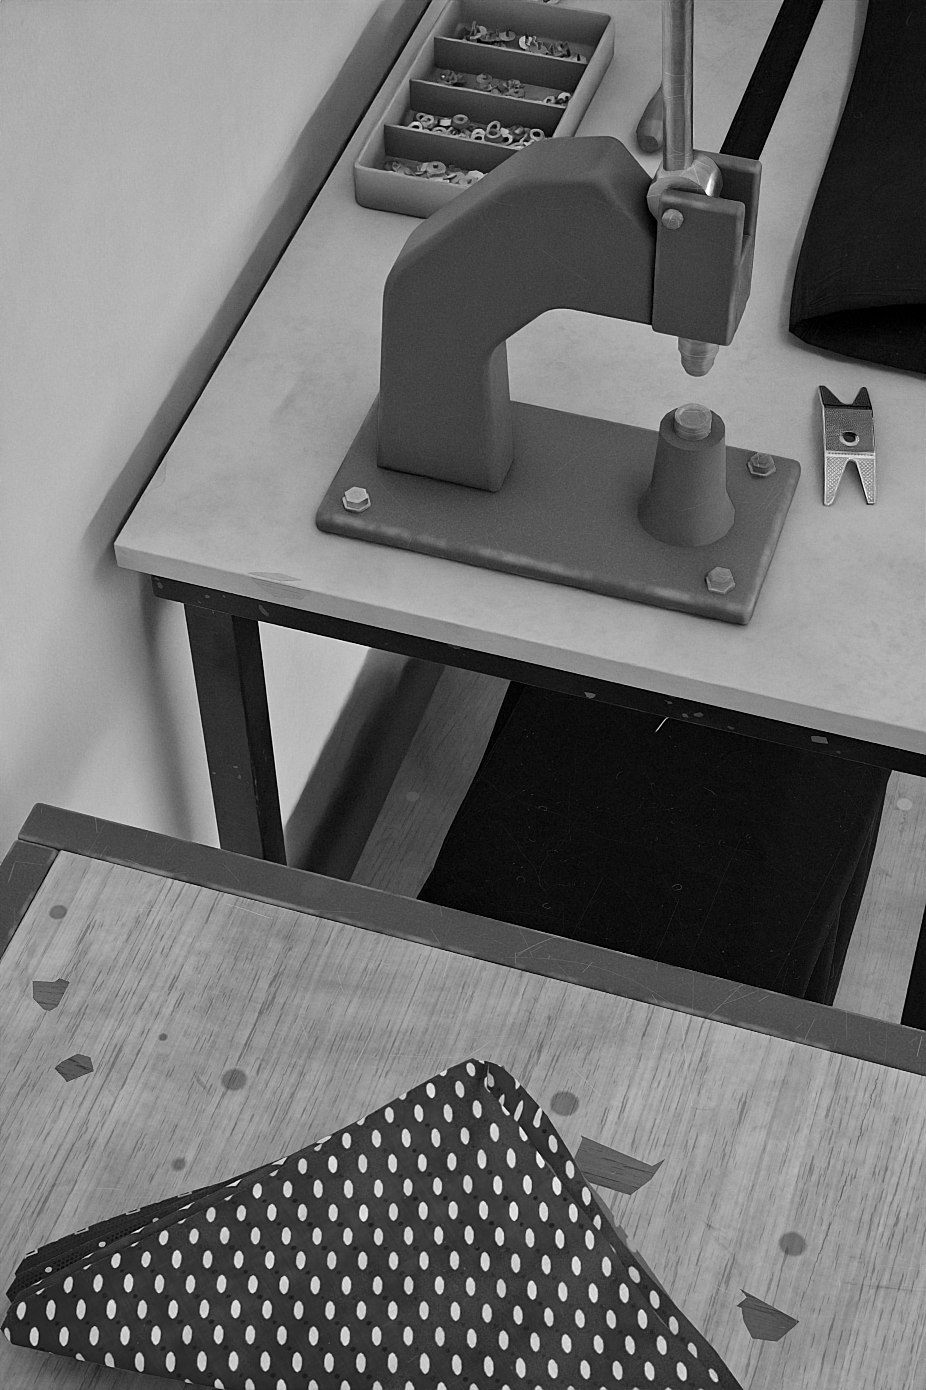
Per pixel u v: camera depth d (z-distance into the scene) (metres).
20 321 1.182
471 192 1.189
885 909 1.879
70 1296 1.011
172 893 1.207
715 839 1.772
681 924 1.724
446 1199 1.039
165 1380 1.039
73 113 1.186
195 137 1.344
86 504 1.314
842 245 1.400
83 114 1.198
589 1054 1.142
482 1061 1.092
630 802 1.797
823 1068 1.135
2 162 1.125
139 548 1.306
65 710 1.353
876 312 1.401
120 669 1.420
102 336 1.283
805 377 1.387
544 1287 1.013
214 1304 1.006
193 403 1.435
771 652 1.250
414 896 1.895
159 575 1.316
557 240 1.165
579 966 1.173
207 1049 1.147
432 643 1.304
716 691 1.241
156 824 1.544
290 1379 0.986
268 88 1.436
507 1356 0.991
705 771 1.817
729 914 1.730
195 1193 1.087
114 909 1.201
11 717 1.282
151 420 1.377
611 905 1.736
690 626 1.263
